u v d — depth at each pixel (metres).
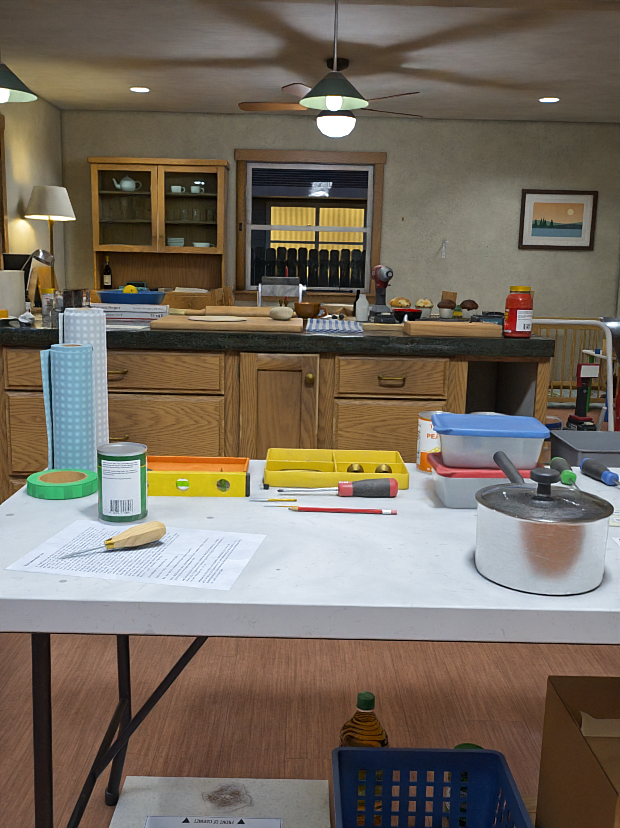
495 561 1.015
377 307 2.951
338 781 1.482
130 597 0.955
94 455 1.477
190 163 6.973
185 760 1.861
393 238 7.424
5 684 2.173
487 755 1.581
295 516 1.275
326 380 2.618
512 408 2.978
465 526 1.246
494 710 2.102
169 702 2.104
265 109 5.430
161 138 7.257
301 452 1.607
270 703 2.111
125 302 3.141
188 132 7.248
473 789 1.588
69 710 2.056
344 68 5.254
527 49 4.879
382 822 1.593
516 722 2.049
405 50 4.967
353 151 7.282
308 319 2.950
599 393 7.353
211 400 2.613
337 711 2.080
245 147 7.273
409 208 7.375
